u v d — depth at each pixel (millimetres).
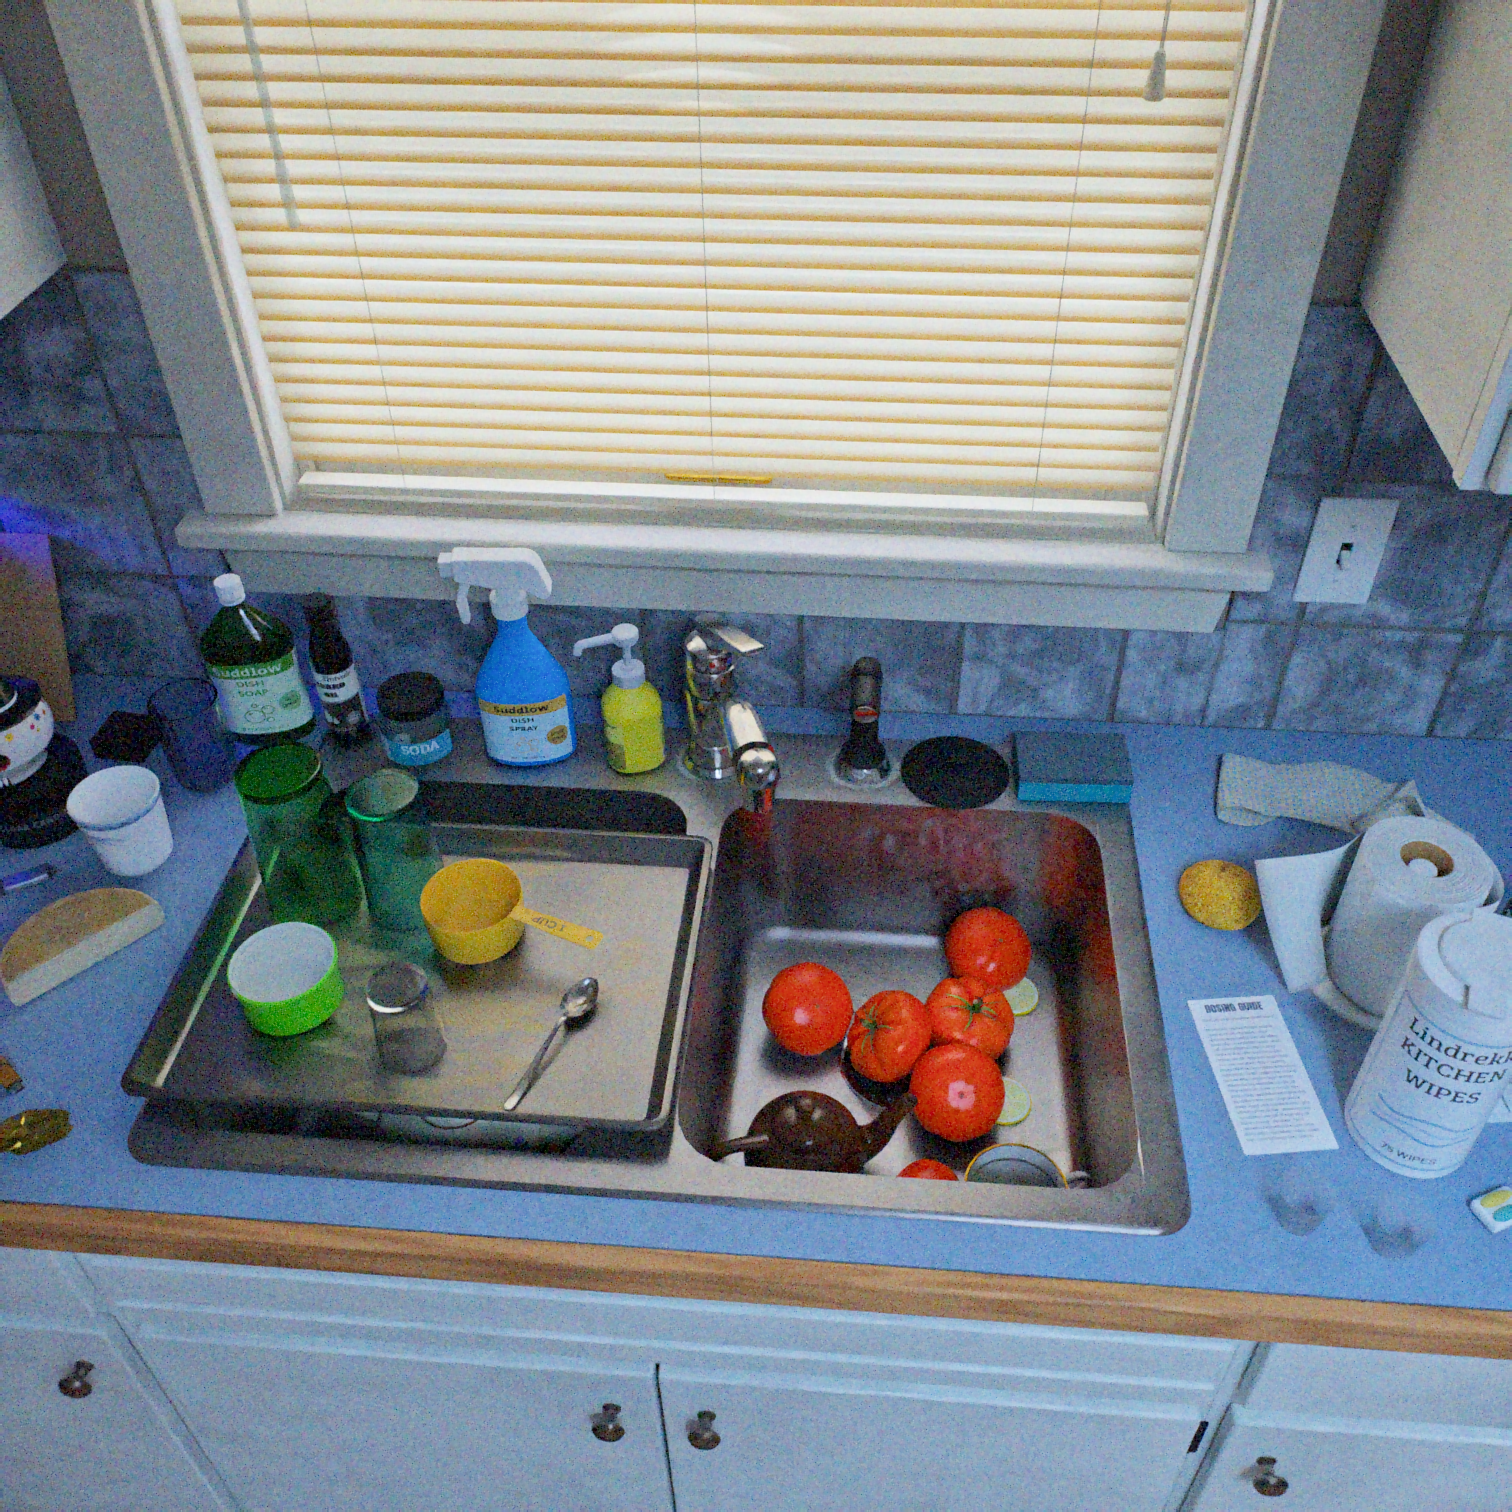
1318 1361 1074
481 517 1378
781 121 1126
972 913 1421
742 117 1124
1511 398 891
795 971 1364
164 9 1107
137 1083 1114
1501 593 1329
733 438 1318
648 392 1291
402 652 1487
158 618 1483
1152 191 1136
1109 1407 1164
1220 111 1092
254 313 1291
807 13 1071
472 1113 1083
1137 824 1359
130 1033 1178
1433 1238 1031
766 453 1323
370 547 1356
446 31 1102
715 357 1265
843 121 1122
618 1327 1139
